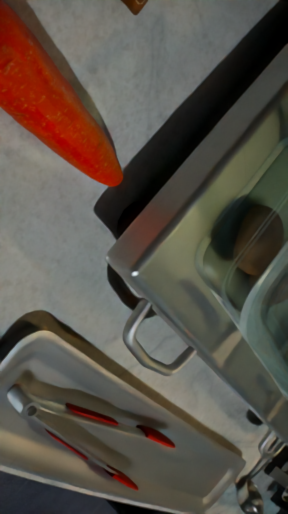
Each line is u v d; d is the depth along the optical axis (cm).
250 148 32.6
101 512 232.7
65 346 36.4
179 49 33.1
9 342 34.8
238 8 34.8
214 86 36.9
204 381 56.2
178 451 59.3
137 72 31.8
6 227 30.7
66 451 44.3
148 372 47.9
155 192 37.8
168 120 35.5
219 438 66.9
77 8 26.9
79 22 27.4
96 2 27.5
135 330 34.6
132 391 44.7
